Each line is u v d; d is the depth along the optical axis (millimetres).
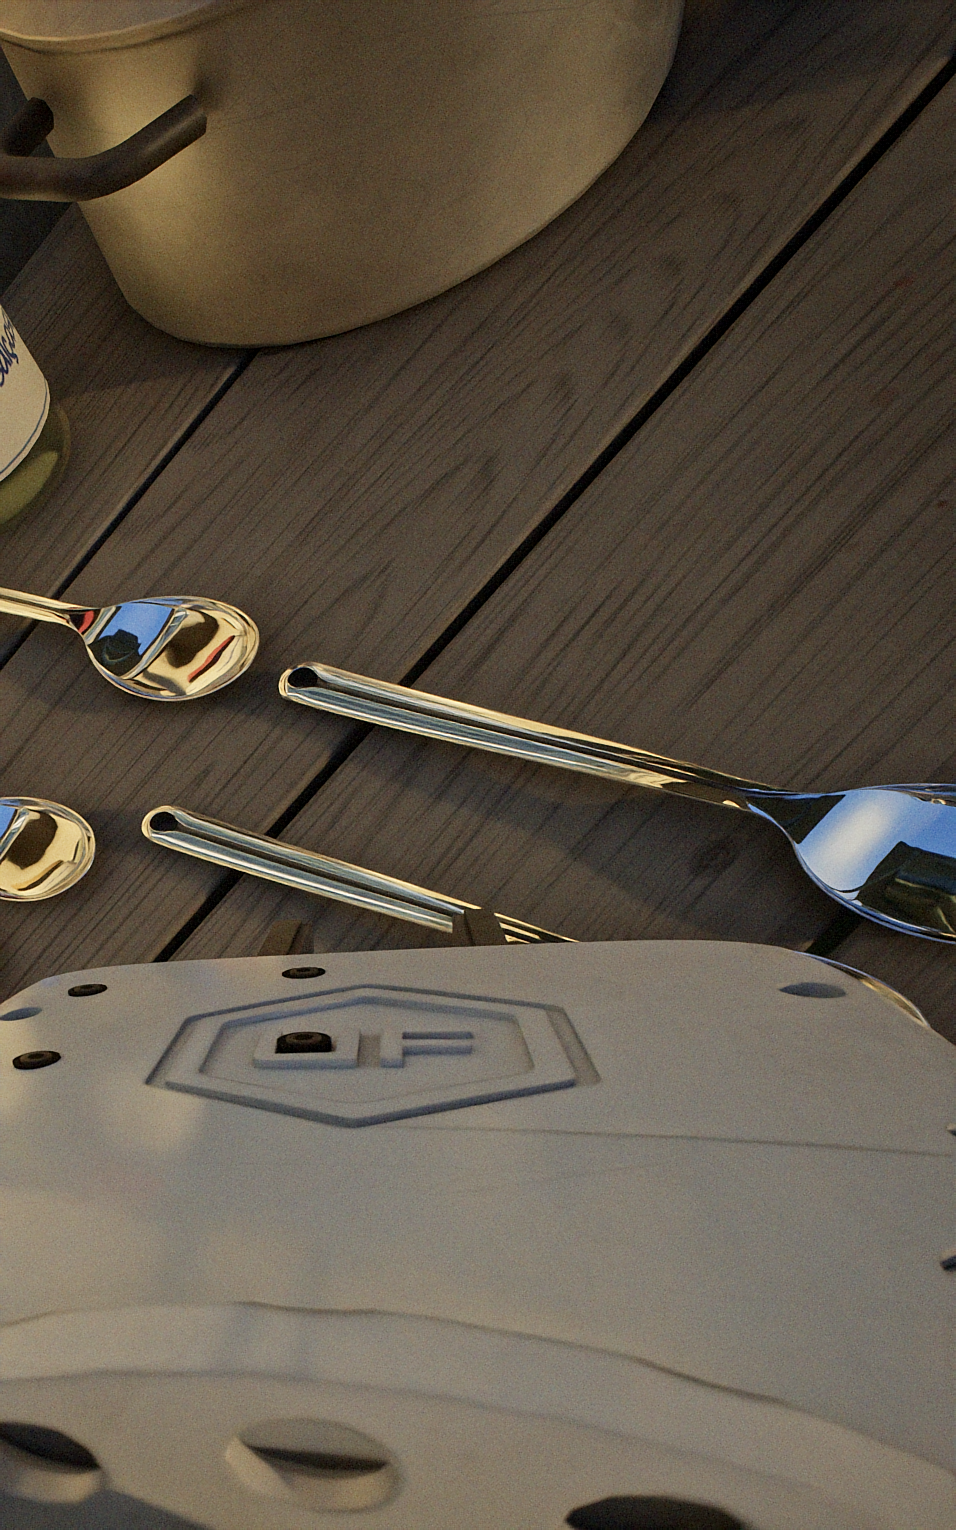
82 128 283
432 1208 61
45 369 385
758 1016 88
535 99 264
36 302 396
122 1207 67
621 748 250
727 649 257
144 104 264
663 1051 82
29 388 334
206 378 350
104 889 322
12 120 280
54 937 326
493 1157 67
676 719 258
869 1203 58
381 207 282
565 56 257
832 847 230
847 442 255
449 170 275
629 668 266
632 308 287
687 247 284
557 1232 57
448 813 279
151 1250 61
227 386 350
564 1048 86
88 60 259
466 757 280
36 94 286
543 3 243
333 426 322
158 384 359
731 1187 60
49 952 326
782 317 269
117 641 333
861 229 265
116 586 347
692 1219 57
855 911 224
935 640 237
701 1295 51
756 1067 77
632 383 282
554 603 279
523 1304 52
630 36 264
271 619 317
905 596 242
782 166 277
